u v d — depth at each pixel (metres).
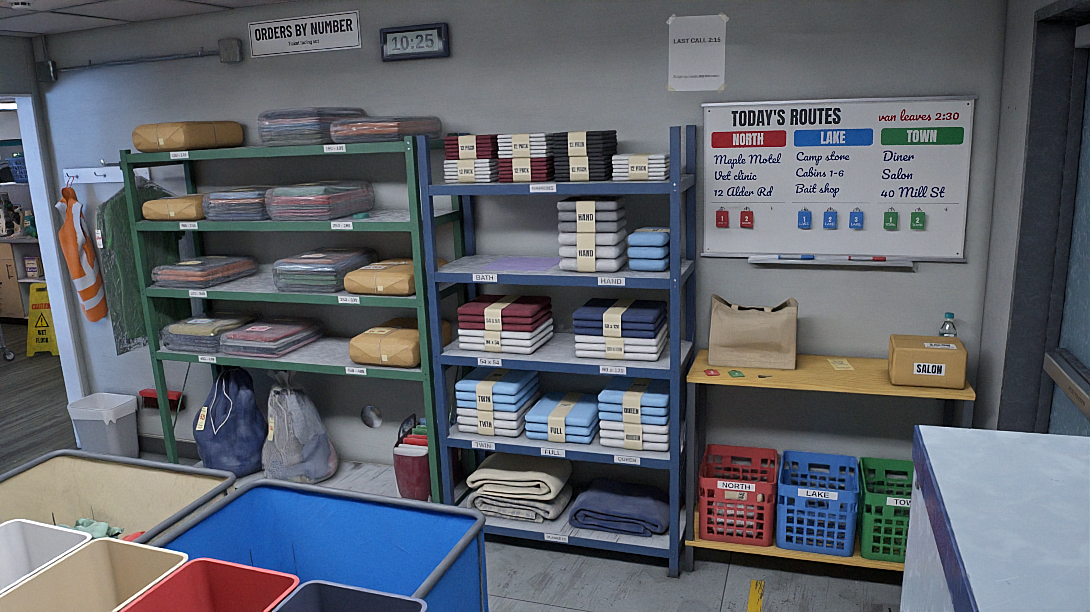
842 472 3.159
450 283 3.387
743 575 3.021
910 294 2.917
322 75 3.499
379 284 3.168
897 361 2.662
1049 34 2.215
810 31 2.817
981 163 2.735
